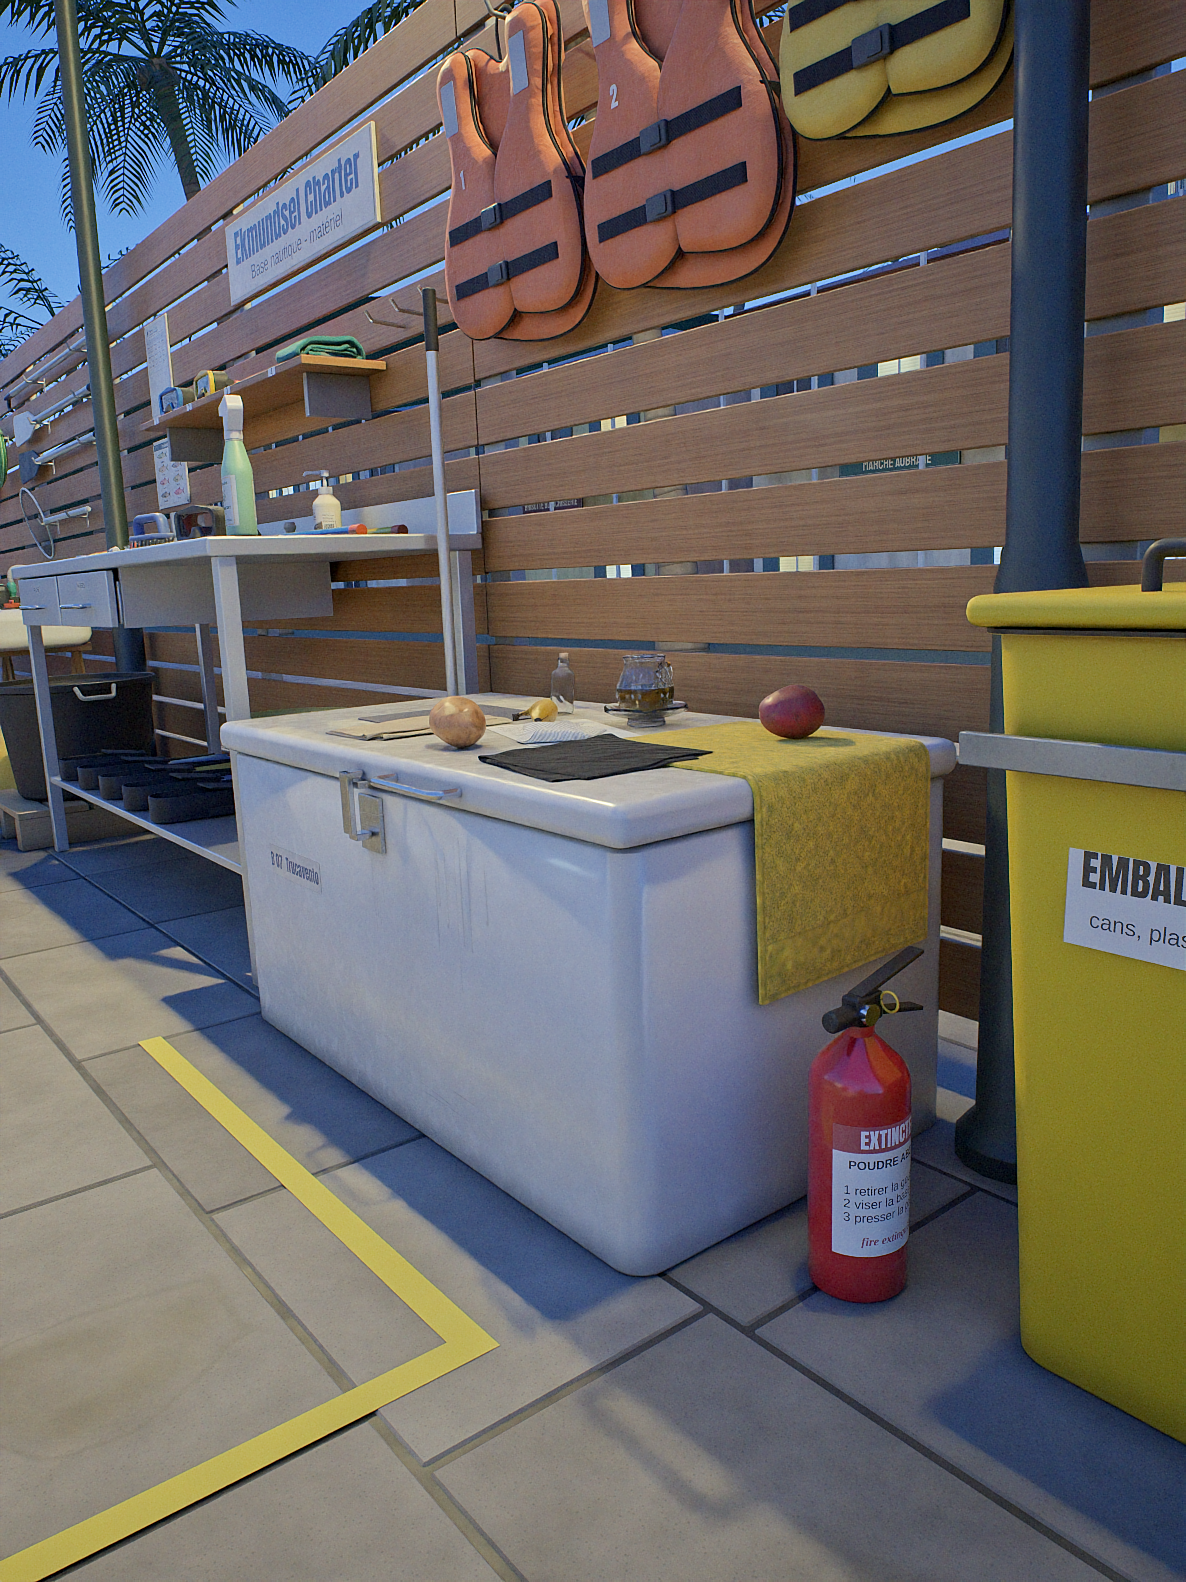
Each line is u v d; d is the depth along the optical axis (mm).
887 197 1548
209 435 3495
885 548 1639
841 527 1696
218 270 3382
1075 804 958
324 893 1770
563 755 1434
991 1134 1453
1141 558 1368
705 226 1690
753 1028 1318
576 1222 1331
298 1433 1049
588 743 1498
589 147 2008
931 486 1563
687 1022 1248
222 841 2479
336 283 2810
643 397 1994
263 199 3067
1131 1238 991
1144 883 921
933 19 1341
